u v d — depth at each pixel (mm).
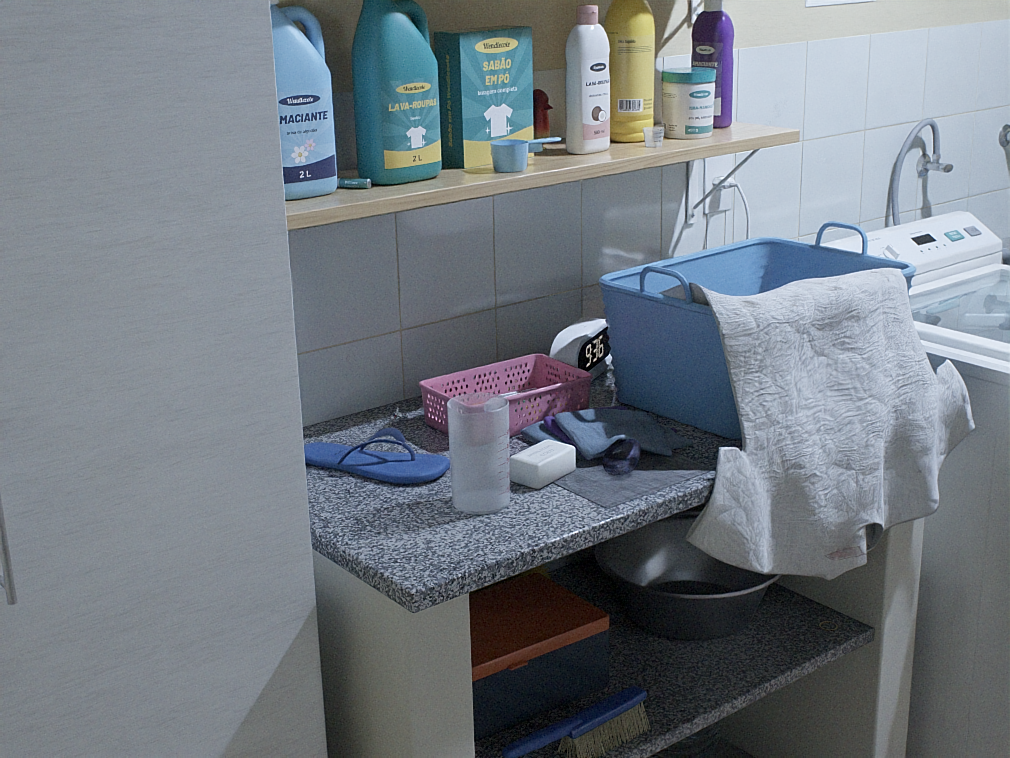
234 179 1523
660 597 2302
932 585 2488
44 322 1428
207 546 1615
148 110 1443
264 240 1565
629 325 2175
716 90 2413
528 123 2171
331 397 2216
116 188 1441
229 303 1556
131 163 1445
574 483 1937
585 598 2510
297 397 1643
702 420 2114
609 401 2266
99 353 1473
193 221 1505
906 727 2496
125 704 1597
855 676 2443
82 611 1534
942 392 2241
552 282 2452
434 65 1982
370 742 1838
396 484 1953
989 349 2328
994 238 2890
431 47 2176
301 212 1821
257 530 1653
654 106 2505
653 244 2588
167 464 1556
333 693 1896
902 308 2168
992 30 3095
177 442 1558
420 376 2318
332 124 1905
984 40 3085
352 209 1868
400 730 1762
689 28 2514
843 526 2102
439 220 2265
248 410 1605
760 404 1975
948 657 2495
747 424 1966
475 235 2319
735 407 2056
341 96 2095
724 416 2071
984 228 2909
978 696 2460
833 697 2497
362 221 2172
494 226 2340
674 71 2311
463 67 2060
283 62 1834
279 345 1611
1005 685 2408
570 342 2293
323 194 1921
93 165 1420
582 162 2134
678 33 2500
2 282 1390
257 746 1731
